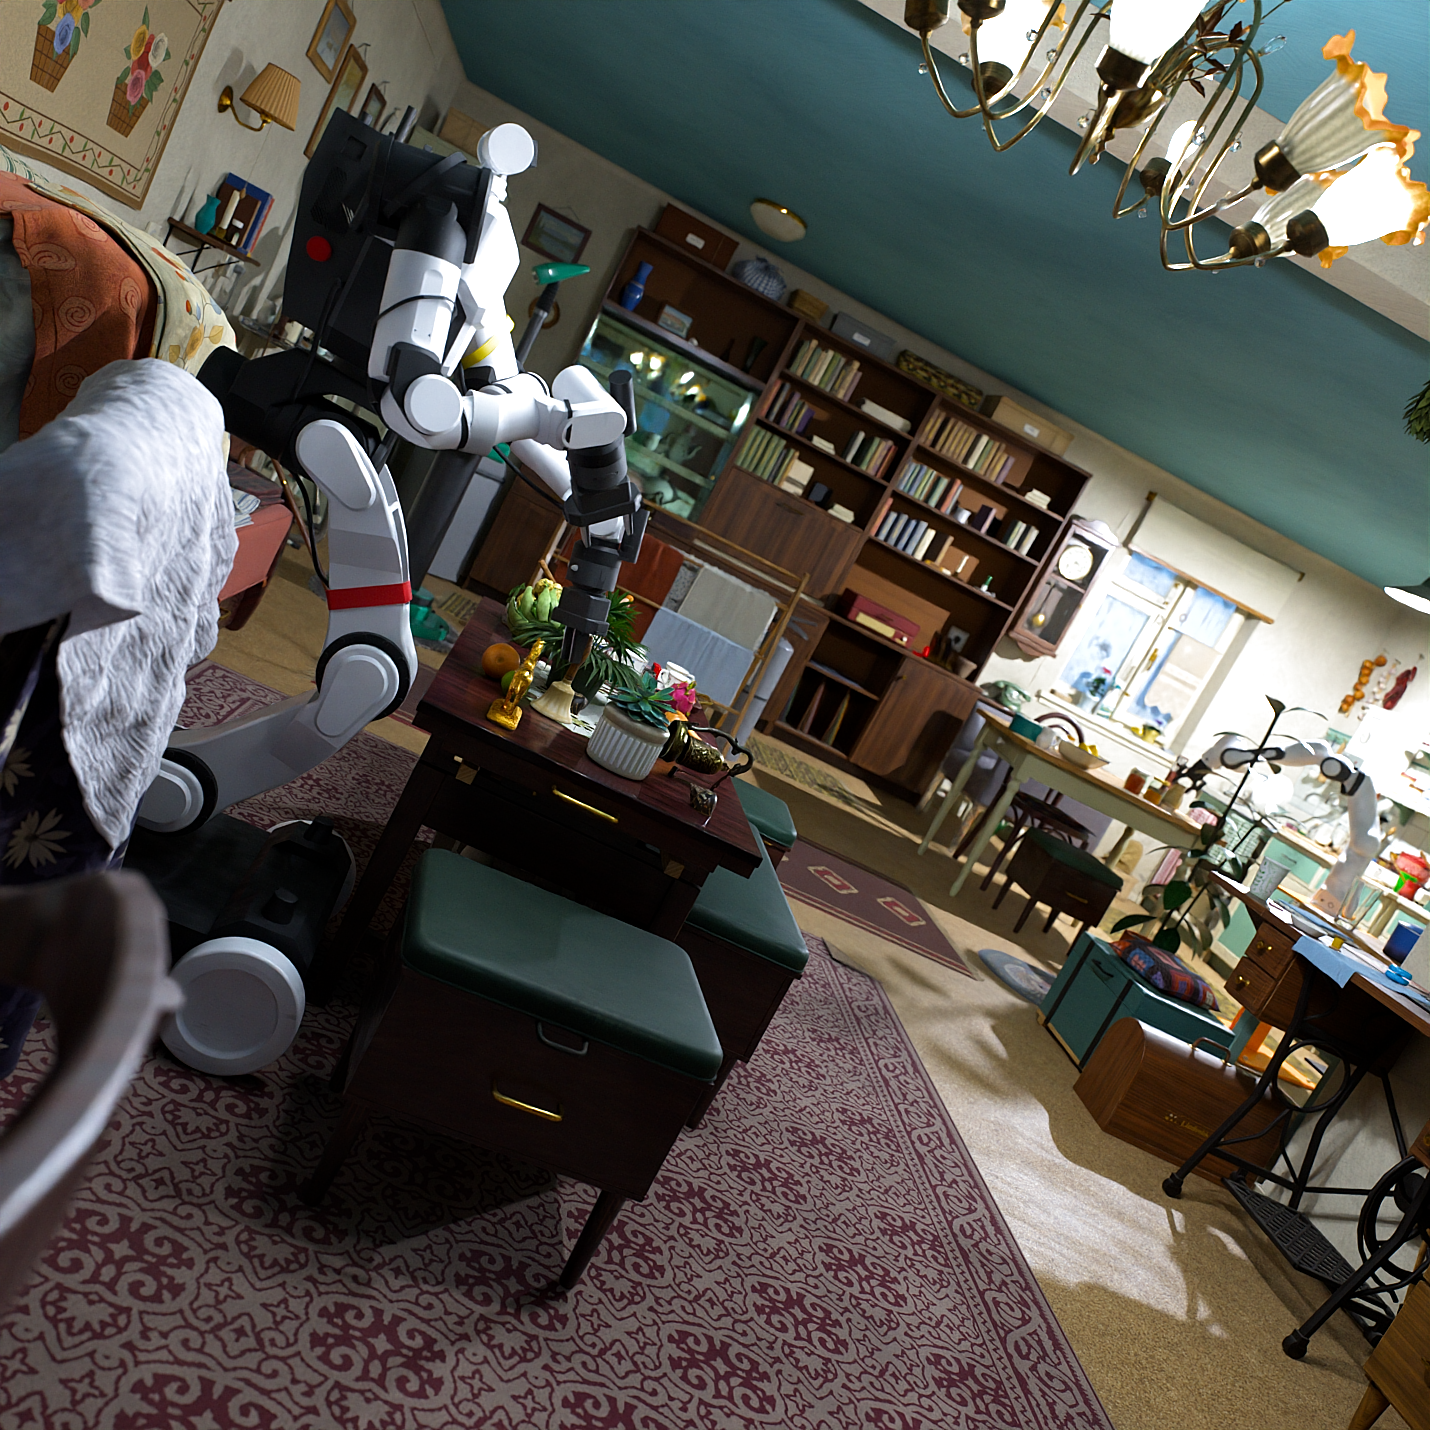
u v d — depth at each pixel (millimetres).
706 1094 2391
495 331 2142
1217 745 5751
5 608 1146
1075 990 4190
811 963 3693
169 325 2168
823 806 6040
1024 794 6072
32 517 1144
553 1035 1677
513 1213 1897
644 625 5374
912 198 4789
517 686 2027
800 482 7213
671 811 2050
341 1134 1677
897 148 4331
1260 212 1932
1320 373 4420
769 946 2312
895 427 7068
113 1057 485
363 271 1798
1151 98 1762
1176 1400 2365
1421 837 6835
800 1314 2015
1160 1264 2909
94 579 1113
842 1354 1971
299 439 1868
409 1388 1493
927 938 4627
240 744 1989
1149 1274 2828
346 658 1942
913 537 7194
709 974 2325
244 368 1857
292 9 4034
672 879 2177
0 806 1350
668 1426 1642
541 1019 1653
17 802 1362
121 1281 1439
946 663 7262
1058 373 6398
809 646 7058
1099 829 6551
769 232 6012
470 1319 1647
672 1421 1654
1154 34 1458
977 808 6487
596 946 1848
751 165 5490
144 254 2139
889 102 3958
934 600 7542
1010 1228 2697
